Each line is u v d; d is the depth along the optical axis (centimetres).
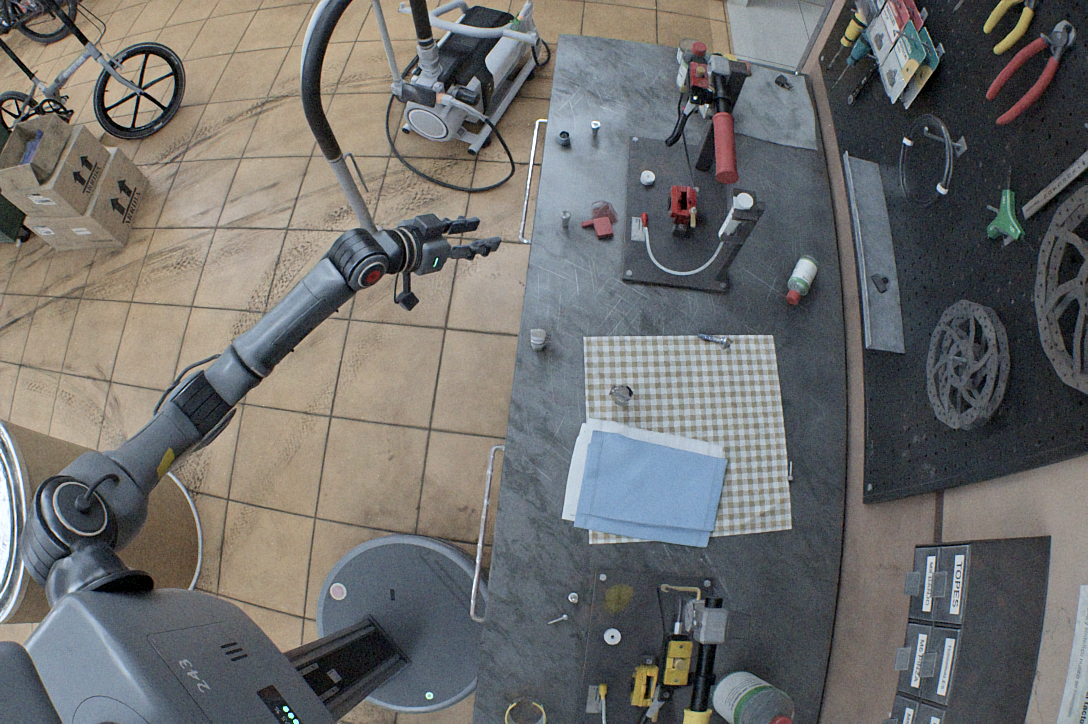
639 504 98.2
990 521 57.2
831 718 85.2
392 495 189.4
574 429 103.4
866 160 96.7
